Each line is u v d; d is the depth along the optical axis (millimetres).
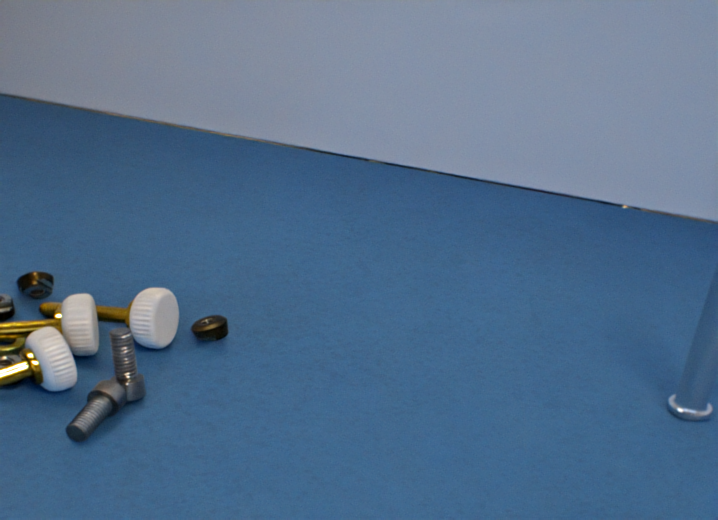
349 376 495
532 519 429
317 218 617
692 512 441
